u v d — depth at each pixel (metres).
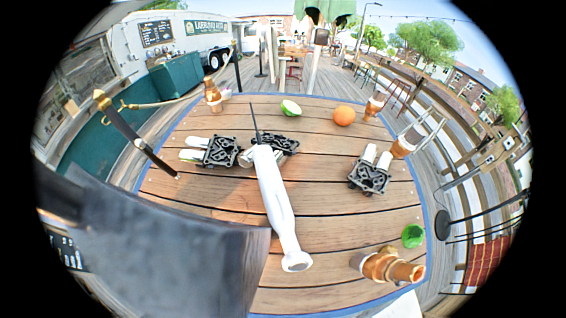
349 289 0.114
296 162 0.267
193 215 0.052
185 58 1.439
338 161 0.272
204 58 2.213
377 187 0.212
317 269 0.146
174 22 0.872
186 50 1.695
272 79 1.174
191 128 0.324
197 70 1.901
